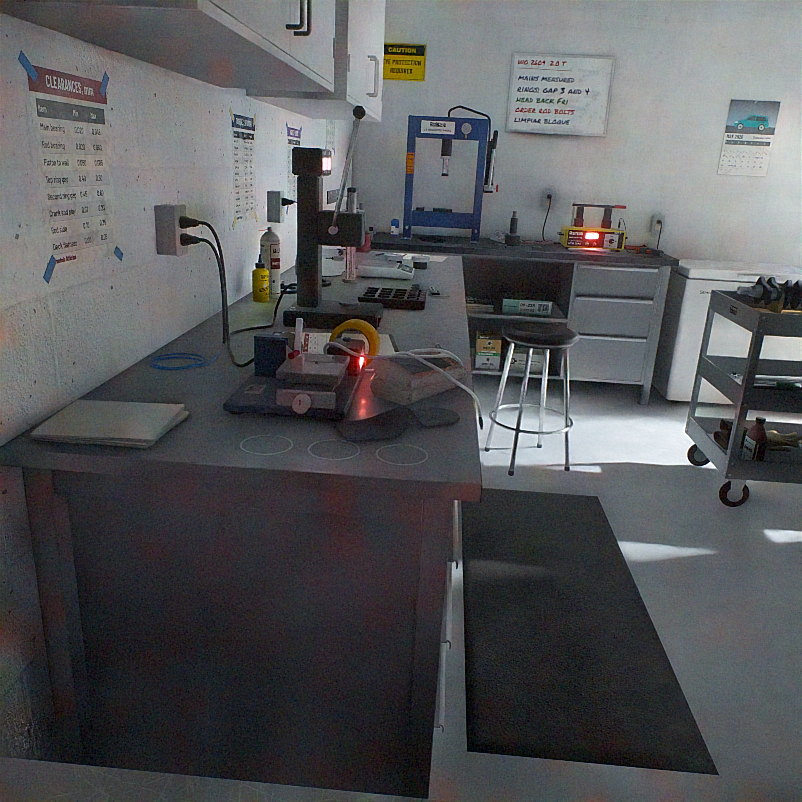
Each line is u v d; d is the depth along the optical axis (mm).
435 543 1108
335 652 1243
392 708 1272
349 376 1444
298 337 1290
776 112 4363
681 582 2472
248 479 1063
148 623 1252
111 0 924
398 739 1293
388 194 4687
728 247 4638
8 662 1155
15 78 1068
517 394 4451
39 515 1144
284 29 1375
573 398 4429
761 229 4589
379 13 2894
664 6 4231
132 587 1230
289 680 1269
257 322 1982
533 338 3088
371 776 1325
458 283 2822
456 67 4417
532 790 1611
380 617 1213
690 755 1716
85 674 1289
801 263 4637
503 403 4266
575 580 2429
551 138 4507
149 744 1340
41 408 1200
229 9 1045
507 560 2531
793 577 2539
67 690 1254
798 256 4625
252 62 1416
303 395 1213
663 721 1819
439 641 1165
